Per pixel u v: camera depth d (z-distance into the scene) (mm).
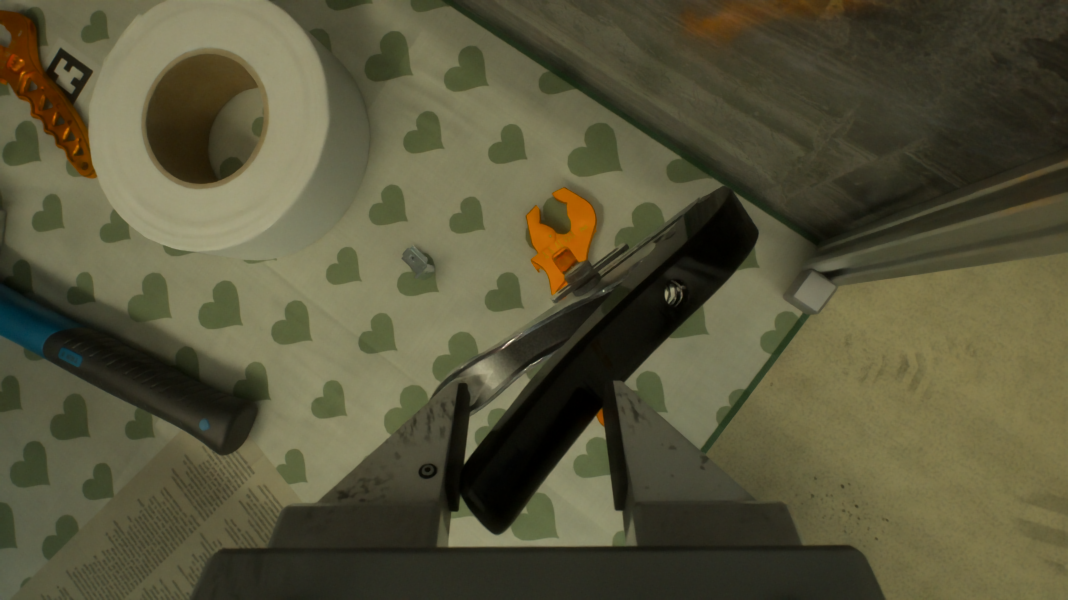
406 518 100
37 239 407
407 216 365
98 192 400
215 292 384
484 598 74
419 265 343
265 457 373
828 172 243
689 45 222
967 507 948
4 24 407
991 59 136
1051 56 125
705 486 109
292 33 323
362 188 370
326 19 378
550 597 74
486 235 356
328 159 326
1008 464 941
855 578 76
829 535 979
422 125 365
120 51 339
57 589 393
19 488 401
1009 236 168
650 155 343
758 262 331
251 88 381
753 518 100
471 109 361
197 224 328
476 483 115
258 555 79
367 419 364
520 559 78
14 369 406
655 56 250
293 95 321
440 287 360
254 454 375
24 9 416
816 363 992
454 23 365
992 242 175
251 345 378
